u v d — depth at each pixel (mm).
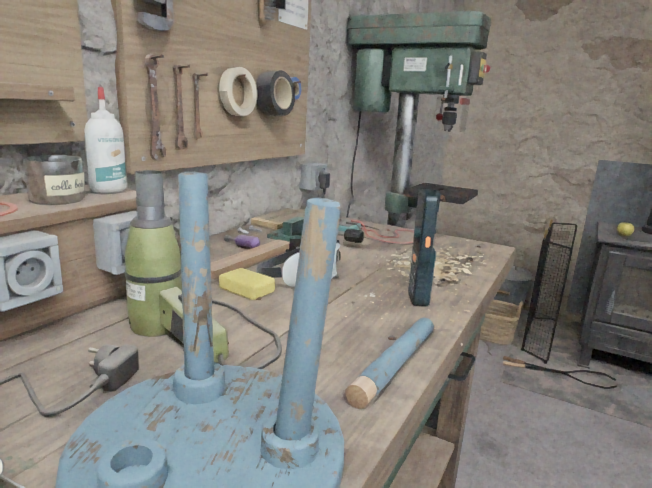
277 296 859
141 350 653
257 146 1296
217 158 1166
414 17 1511
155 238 655
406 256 1131
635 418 2025
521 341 2656
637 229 2433
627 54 2538
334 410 547
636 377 2350
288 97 1293
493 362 2422
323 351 675
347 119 1816
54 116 794
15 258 600
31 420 503
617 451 1822
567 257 2907
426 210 787
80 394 551
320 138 1659
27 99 698
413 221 2768
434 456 1323
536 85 2780
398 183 1717
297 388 403
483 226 3111
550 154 2832
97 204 737
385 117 2123
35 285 631
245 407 495
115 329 706
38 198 708
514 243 3039
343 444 453
